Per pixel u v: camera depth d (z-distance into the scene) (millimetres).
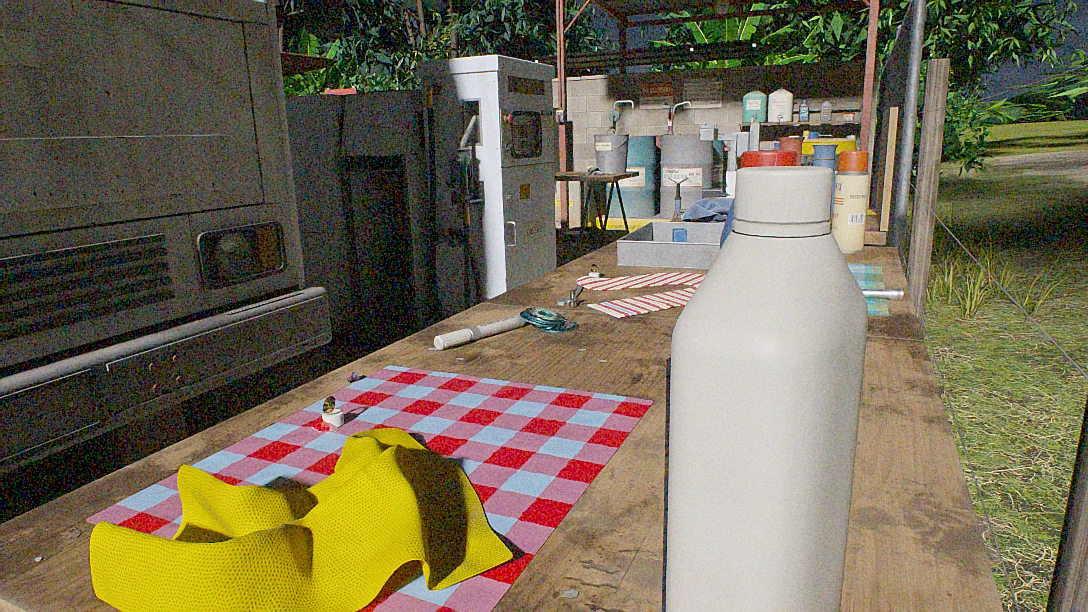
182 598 356
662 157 7317
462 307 3647
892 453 532
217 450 571
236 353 2000
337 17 2476
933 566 393
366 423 617
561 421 610
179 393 1828
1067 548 630
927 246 2655
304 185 3725
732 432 257
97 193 1644
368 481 422
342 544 404
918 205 2636
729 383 253
